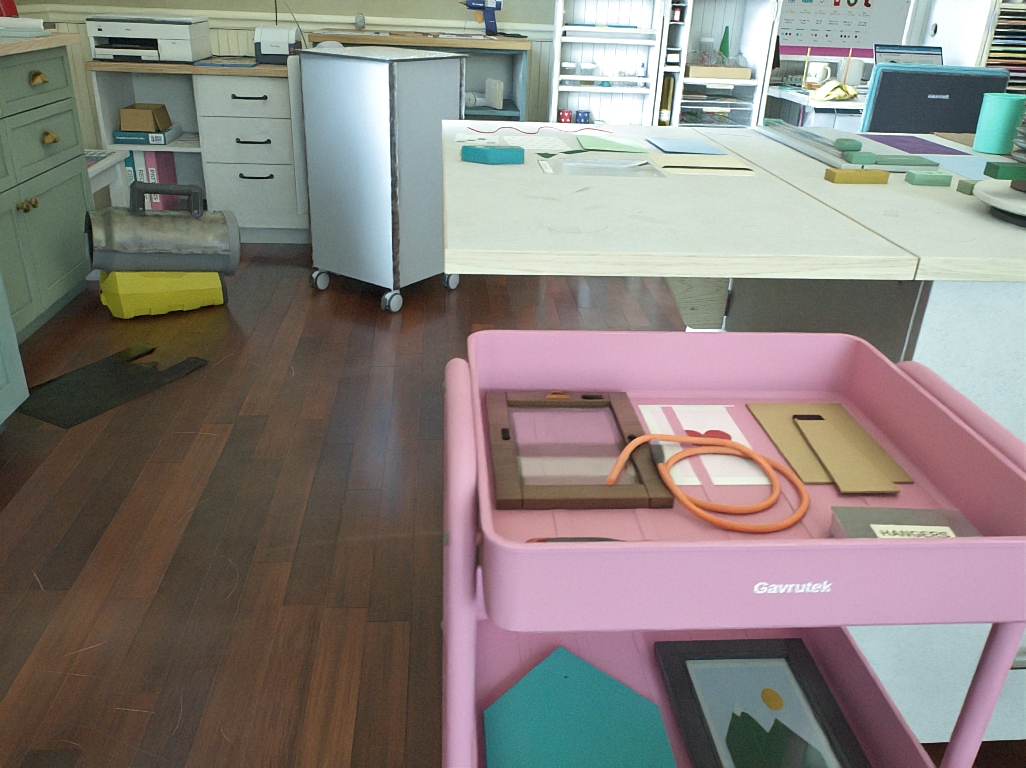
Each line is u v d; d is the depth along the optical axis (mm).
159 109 3643
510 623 542
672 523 664
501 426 775
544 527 652
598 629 549
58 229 2818
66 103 2858
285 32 3578
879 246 914
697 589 540
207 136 3544
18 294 2551
